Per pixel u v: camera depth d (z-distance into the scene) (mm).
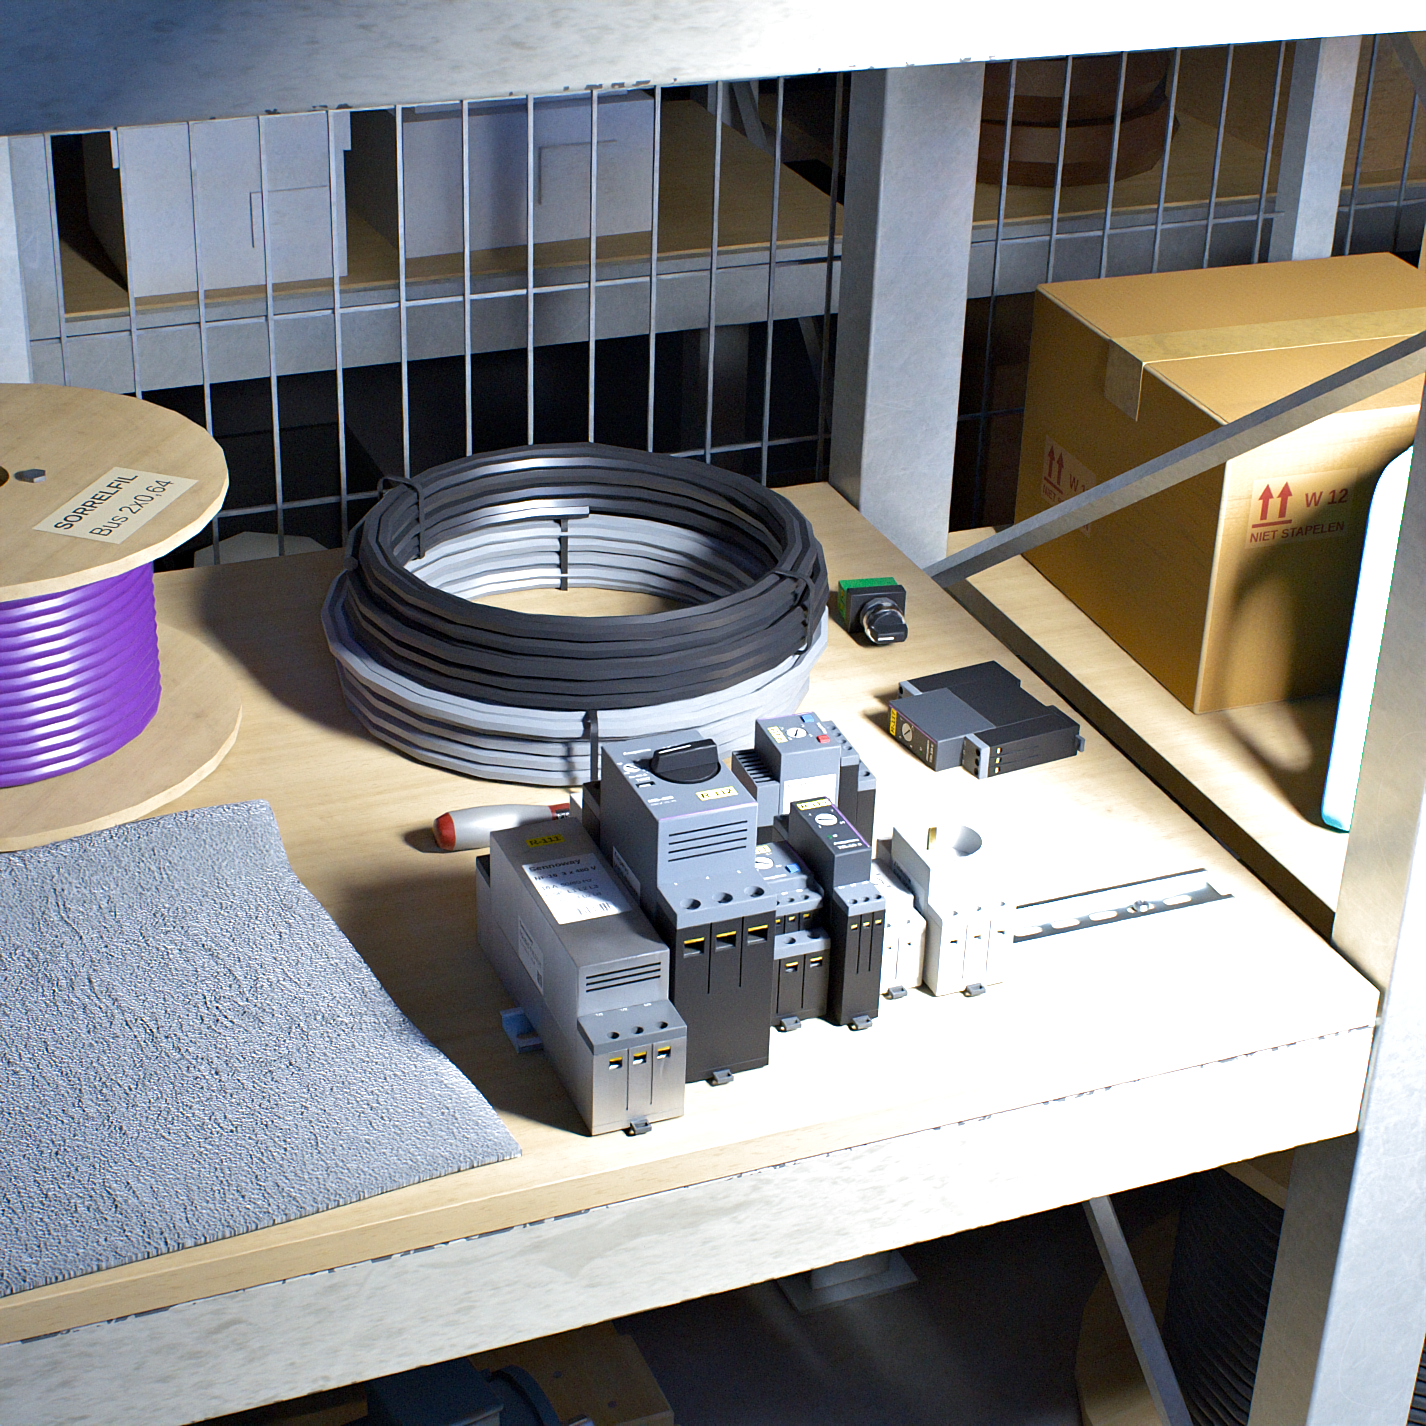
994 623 2048
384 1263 1294
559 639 1623
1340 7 1180
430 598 1639
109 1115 1329
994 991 1472
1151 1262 2444
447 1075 1366
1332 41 2164
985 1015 1451
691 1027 1367
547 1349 2165
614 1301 1365
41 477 1609
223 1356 1281
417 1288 1309
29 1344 1232
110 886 1498
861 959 1418
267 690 1751
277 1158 1303
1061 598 2057
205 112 1003
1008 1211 1449
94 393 1738
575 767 1641
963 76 1911
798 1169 1373
